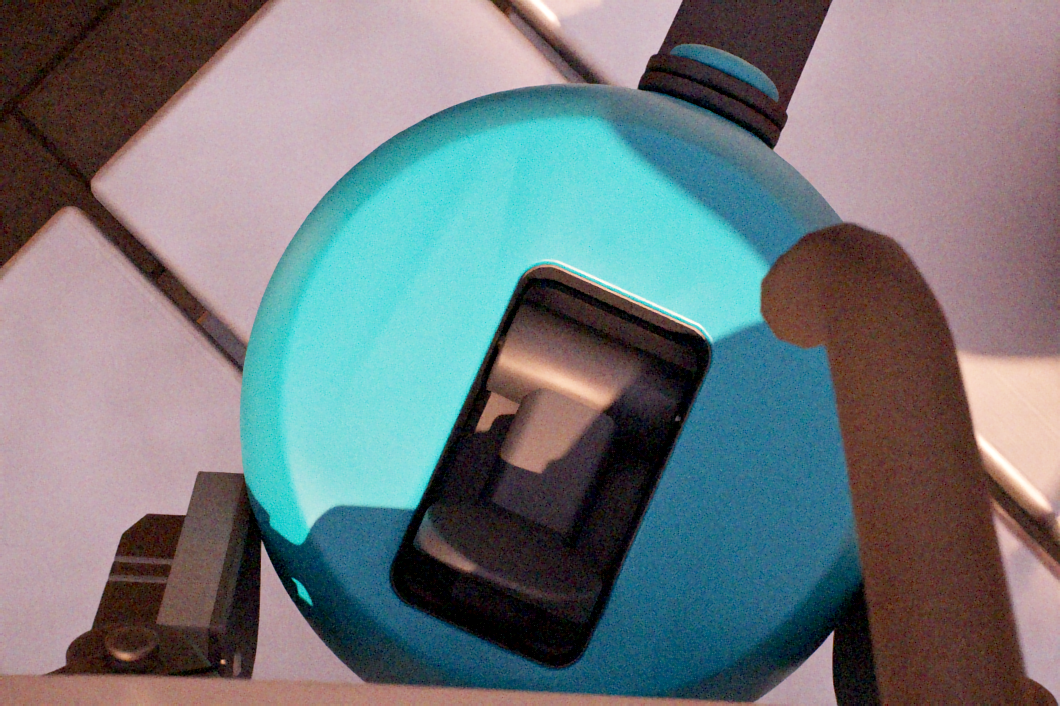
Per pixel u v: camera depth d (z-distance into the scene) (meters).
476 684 0.248
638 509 0.265
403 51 0.433
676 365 0.260
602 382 0.256
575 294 0.267
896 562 0.085
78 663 0.229
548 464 0.256
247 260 0.431
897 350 0.092
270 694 0.104
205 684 0.105
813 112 0.432
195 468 0.429
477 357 0.250
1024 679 0.082
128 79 1.139
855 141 0.432
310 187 0.432
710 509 0.249
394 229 0.252
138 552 0.260
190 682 0.105
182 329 0.431
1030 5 0.433
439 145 0.253
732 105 0.269
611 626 0.249
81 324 0.430
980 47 0.433
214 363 0.430
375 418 0.250
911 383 0.091
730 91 0.269
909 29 0.433
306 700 0.104
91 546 0.428
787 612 0.249
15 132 1.138
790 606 0.249
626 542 0.259
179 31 1.140
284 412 0.251
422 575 0.266
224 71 0.433
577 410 0.257
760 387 0.250
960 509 0.086
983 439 0.429
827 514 0.250
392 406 0.250
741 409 0.250
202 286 0.431
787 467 0.250
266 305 0.258
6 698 0.104
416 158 0.253
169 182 0.432
